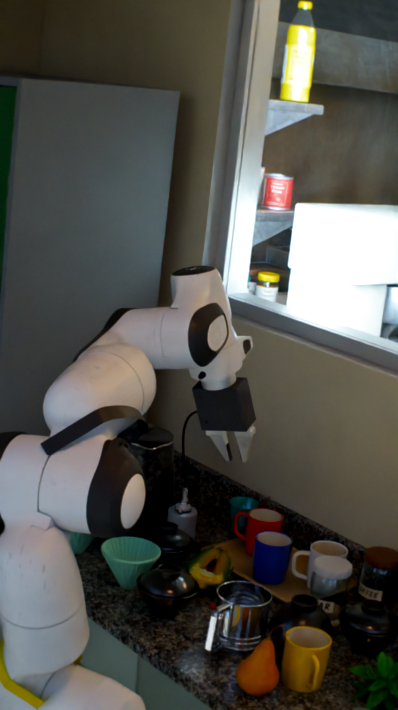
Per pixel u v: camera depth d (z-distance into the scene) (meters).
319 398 2.319
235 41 2.457
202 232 2.562
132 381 1.398
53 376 2.447
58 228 2.351
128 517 1.304
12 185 2.250
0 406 2.375
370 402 2.211
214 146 2.504
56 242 2.357
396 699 1.820
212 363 1.727
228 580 2.126
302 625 1.919
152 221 2.514
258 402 2.465
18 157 2.238
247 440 1.809
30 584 1.276
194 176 2.567
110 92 2.342
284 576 2.210
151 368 1.453
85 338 2.478
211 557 2.173
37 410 2.443
